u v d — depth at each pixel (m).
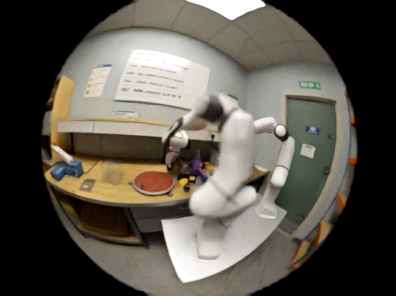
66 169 0.184
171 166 0.770
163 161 1.008
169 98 0.967
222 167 0.259
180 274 0.124
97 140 0.663
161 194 0.503
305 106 0.710
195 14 0.349
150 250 0.515
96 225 0.306
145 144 0.967
